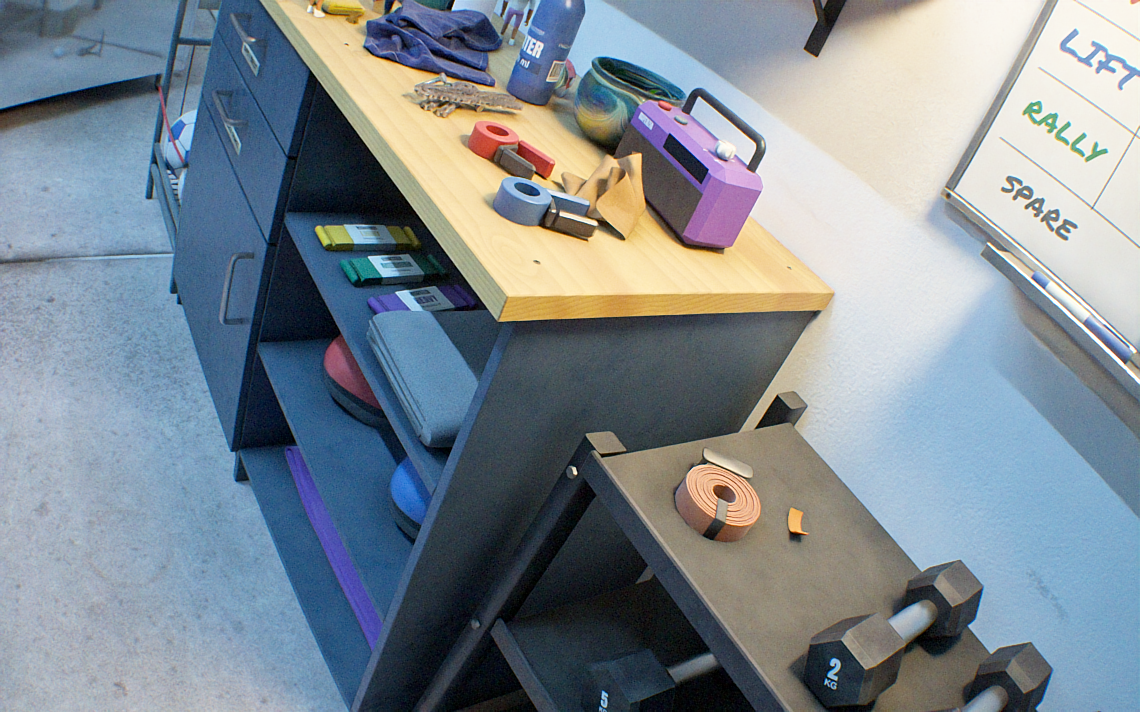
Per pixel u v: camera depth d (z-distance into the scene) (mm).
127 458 1497
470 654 1039
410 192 839
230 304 1442
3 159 2087
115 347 1713
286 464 1531
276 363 1347
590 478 835
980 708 665
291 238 1268
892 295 952
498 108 1084
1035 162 767
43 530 1285
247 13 1335
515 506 978
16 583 1180
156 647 1221
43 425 1461
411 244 1263
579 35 1370
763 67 1071
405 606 1011
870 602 816
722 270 924
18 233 1866
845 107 976
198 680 1209
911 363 938
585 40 1359
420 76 1084
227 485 1555
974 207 836
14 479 1334
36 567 1223
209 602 1335
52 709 1045
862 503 958
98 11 2252
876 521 938
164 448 1558
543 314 752
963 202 843
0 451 1364
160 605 1286
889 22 905
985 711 664
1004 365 838
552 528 910
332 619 1304
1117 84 674
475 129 923
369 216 1306
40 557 1242
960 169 840
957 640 814
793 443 1005
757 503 838
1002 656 731
